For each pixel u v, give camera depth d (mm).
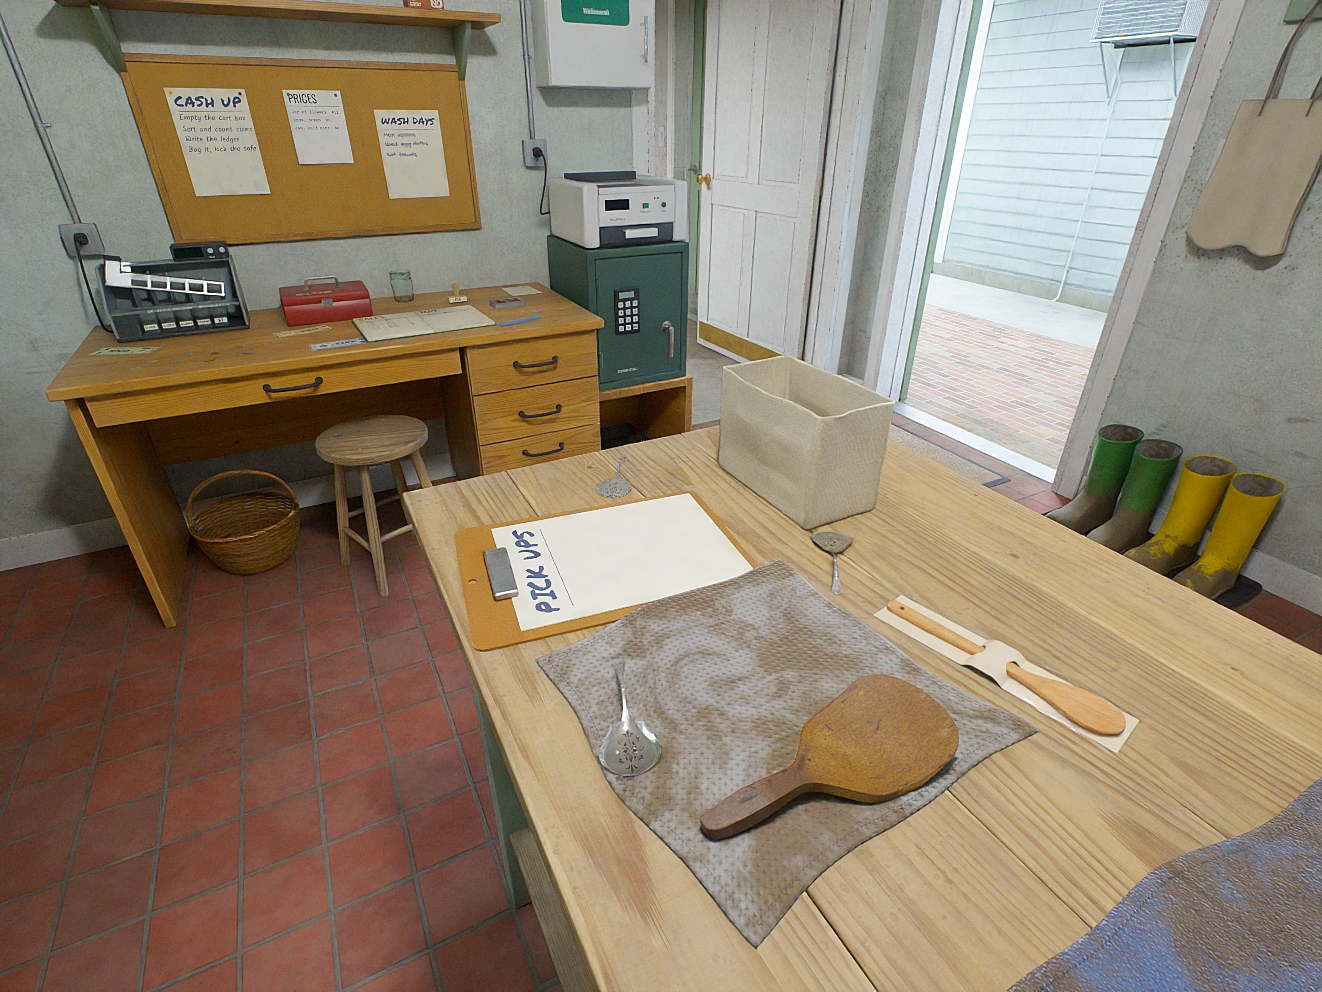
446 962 1191
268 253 2191
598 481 942
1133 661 630
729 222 3877
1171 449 2239
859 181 3120
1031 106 5386
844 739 540
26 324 1990
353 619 2008
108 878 1322
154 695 1742
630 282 2371
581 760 532
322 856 1362
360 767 1549
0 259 1904
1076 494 2635
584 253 2265
